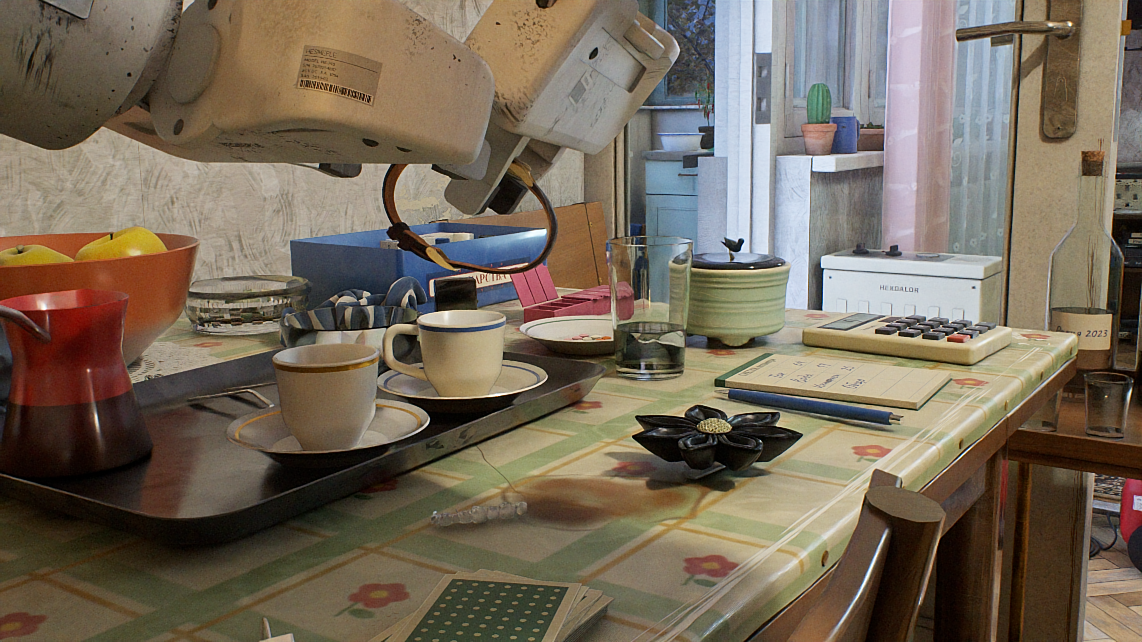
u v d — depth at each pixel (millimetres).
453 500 596
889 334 941
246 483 622
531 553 522
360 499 600
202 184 1234
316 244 1170
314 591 483
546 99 447
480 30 430
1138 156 4682
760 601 480
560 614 428
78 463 632
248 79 380
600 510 575
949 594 1033
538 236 1271
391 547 532
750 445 602
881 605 388
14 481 575
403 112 374
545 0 424
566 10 426
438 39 382
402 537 544
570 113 498
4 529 563
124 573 505
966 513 1012
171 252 859
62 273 794
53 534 555
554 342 940
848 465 646
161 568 510
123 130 486
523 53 427
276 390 837
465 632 414
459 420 746
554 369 839
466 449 688
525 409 719
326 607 467
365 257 1128
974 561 1015
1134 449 1042
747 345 987
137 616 461
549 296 1131
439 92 383
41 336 615
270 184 1312
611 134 609
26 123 361
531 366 819
